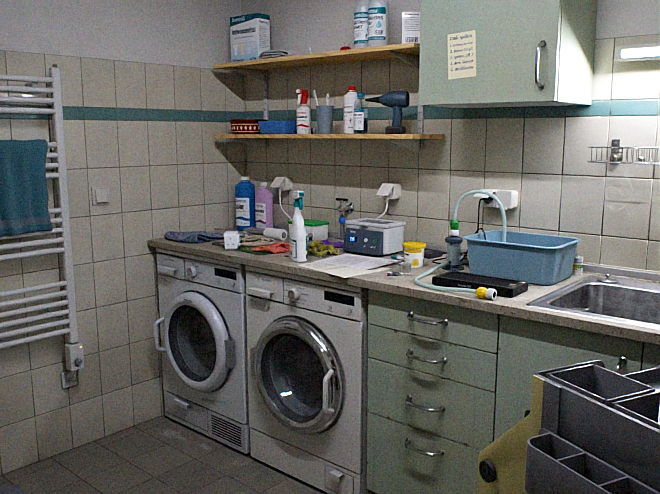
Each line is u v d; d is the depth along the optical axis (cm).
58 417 277.1
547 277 206.9
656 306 200.4
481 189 246.6
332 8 290.1
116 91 280.7
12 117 249.0
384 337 218.6
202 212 323.1
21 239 257.0
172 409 309.5
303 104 290.8
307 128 291.3
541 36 197.8
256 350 255.6
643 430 74.5
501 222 248.6
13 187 243.2
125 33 281.5
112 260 288.5
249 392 269.2
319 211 310.1
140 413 308.5
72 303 267.5
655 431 73.0
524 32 201.2
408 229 277.5
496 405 193.7
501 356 190.5
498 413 193.6
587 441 82.4
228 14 322.2
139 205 295.7
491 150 247.5
